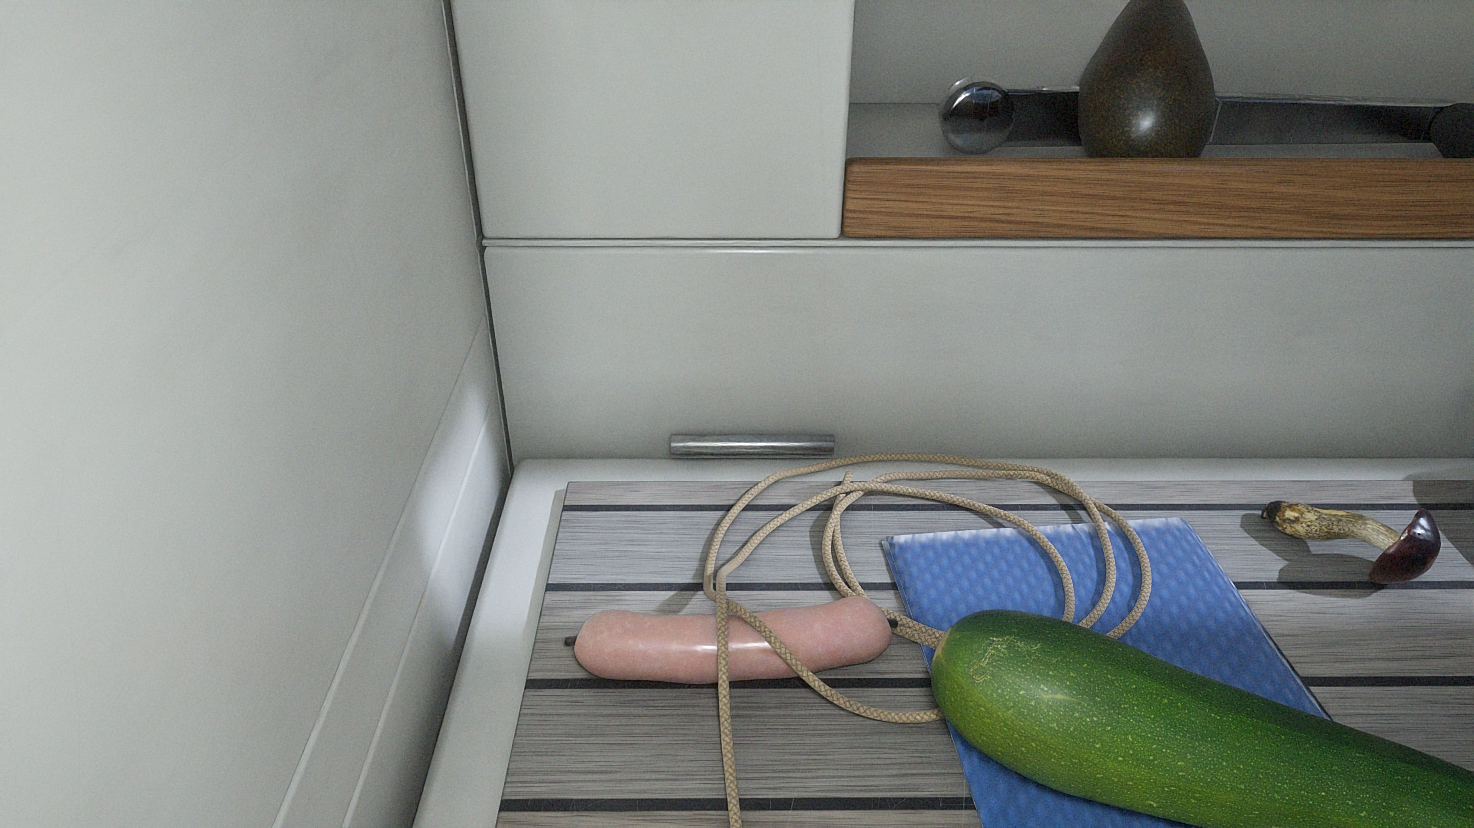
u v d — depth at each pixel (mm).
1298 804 305
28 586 165
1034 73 621
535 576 444
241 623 238
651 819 339
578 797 346
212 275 225
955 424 518
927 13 602
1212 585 430
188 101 215
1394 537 425
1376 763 309
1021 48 613
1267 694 382
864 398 509
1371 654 401
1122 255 468
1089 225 460
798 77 424
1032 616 331
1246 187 451
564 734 368
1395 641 407
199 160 219
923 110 620
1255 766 306
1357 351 497
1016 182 449
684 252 466
